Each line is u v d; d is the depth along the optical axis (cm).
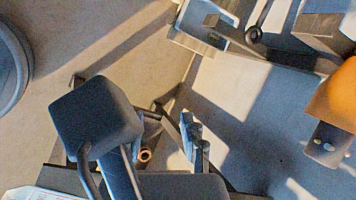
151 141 128.9
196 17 102.5
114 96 7.7
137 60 131.8
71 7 111.6
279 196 69.0
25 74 93.3
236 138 90.9
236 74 102.6
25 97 116.8
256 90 89.6
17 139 121.8
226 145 94.5
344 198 55.2
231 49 103.2
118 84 132.2
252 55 90.4
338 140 40.8
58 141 109.9
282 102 78.0
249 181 79.7
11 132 119.7
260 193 74.7
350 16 67.2
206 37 107.4
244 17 110.2
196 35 105.3
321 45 41.6
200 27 104.7
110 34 122.0
